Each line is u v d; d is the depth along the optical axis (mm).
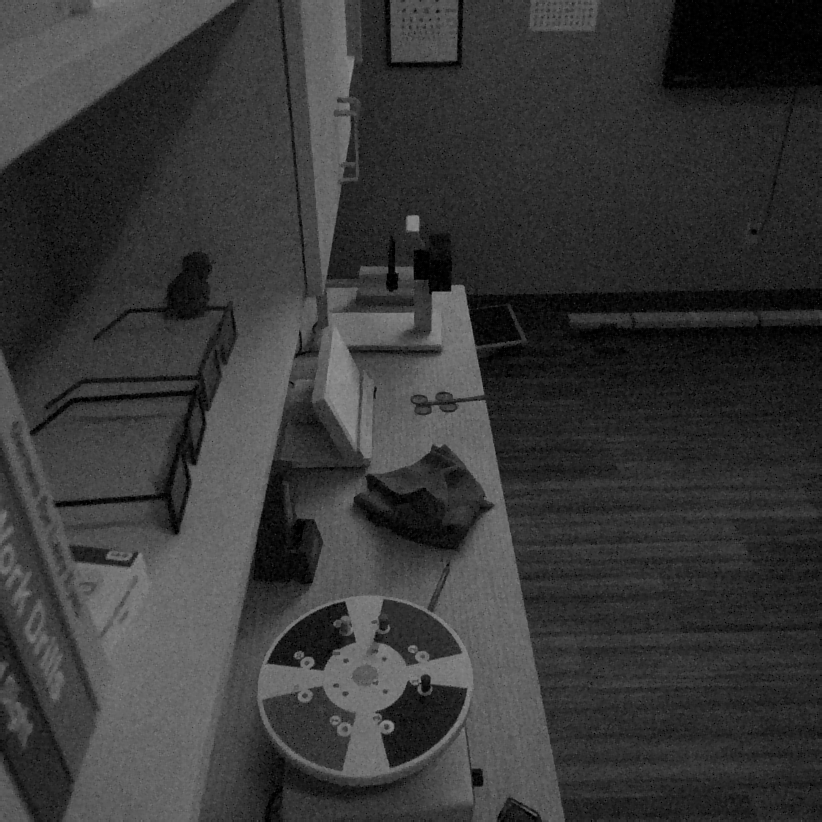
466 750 1087
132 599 480
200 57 747
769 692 2111
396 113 3473
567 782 1902
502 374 3506
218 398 690
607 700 2093
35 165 800
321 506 1617
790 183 3689
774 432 3115
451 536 1496
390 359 2124
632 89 3440
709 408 3263
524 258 3866
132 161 800
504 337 3618
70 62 286
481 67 3376
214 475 599
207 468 606
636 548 2573
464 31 3297
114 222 835
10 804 169
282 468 1354
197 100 769
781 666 2181
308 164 816
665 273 3928
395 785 1043
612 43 3336
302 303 864
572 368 3545
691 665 2185
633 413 3236
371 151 3562
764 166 3642
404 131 3516
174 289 792
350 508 1611
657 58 3373
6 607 327
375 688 1068
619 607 2363
